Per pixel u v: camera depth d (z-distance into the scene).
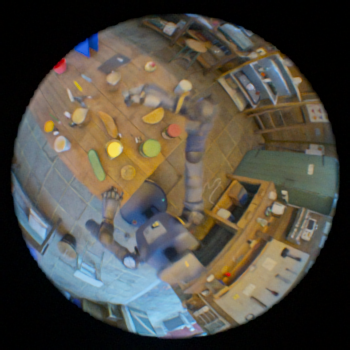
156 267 0.569
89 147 0.602
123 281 1.592
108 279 1.473
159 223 0.716
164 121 0.758
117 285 1.550
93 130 0.596
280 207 1.218
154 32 1.132
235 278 1.117
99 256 1.402
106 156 0.652
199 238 2.049
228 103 1.930
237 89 1.860
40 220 0.763
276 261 0.874
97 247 1.387
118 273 1.545
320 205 0.676
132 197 1.273
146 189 1.321
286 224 1.124
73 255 0.988
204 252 1.815
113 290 1.519
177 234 0.609
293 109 1.250
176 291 1.450
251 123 2.237
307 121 1.119
